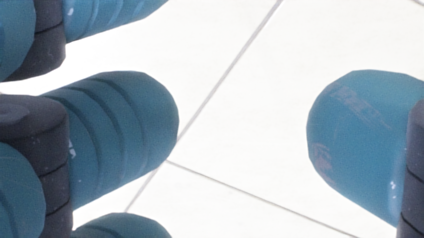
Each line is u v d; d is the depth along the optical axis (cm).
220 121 135.8
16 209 16.6
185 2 122.2
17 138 17.4
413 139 17.9
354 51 126.4
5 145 17.2
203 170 142.5
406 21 122.8
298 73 129.3
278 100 132.7
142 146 20.2
